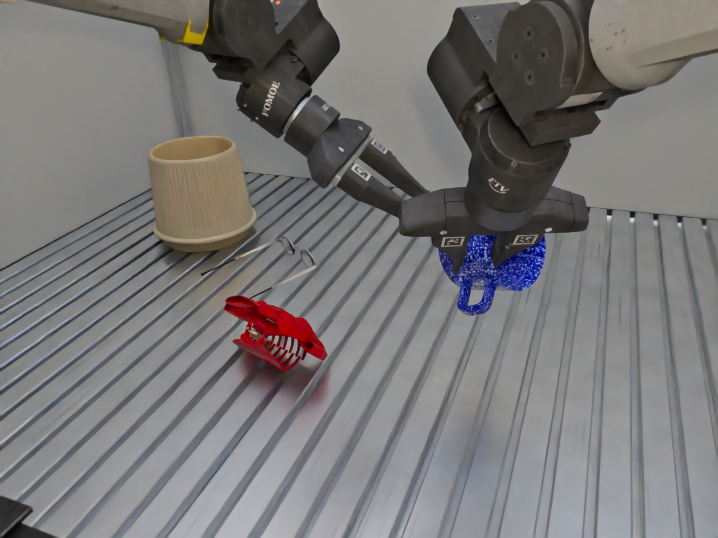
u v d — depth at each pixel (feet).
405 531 1.588
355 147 1.857
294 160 3.997
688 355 2.195
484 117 1.249
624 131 3.164
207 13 1.546
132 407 2.064
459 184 3.646
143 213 3.615
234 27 1.592
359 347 2.318
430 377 2.142
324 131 1.814
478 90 1.253
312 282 2.779
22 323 2.566
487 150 1.237
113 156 3.623
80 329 2.507
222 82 3.920
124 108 3.651
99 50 3.408
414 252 3.006
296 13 1.785
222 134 4.112
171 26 1.512
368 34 3.422
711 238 3.026
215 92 3.975
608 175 3.299
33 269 3.006
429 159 3.641
